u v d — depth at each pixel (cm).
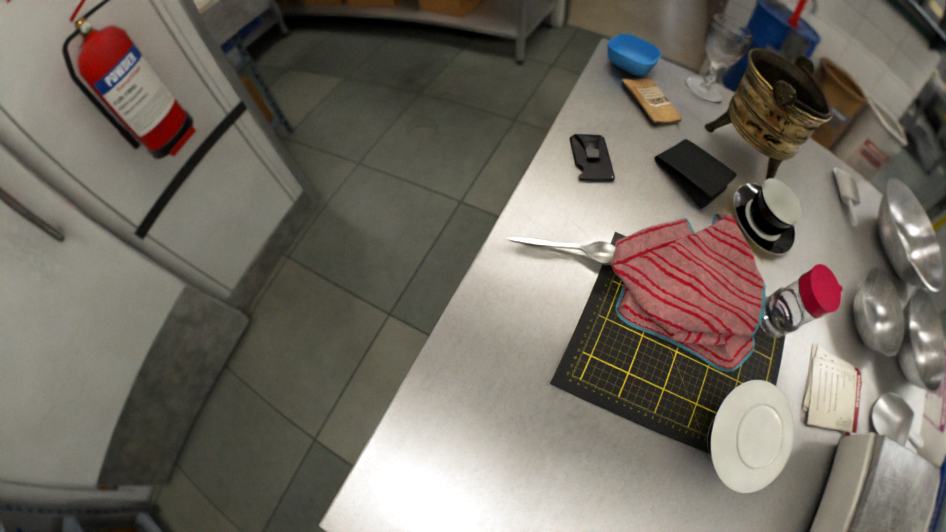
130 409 87.8
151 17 54.9
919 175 137.6
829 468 28.9
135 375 88.2
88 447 70.2
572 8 214.7
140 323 86.4
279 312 139.2
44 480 49.6
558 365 40.3
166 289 93.1
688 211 46.8
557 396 39.2
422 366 41.9
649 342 40.0
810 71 35.1
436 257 142.5
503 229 48.0
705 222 45.9
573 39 196.2
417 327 132.1
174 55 68.2
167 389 103.6
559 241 46.7
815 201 45.6
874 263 39.3
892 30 56.4
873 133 94.9
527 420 38.4
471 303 44.4
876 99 96.0
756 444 28.2
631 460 35.2
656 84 58.1
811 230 43.5
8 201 33.1
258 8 85.5
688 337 38.4
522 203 49.4
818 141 130.8
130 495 96.6
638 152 51.6
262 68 217.9
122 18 47.5
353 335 132.9
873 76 88.0
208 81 83.2
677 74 59.4
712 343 37.1
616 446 36.1
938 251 29.3
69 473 61.0
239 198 117.0
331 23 233.0
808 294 29.3
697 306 38.4
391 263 143.2
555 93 174.8
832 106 108.7
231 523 105.0
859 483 20.9
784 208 42.3
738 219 44.1
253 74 140.1
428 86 184.5
